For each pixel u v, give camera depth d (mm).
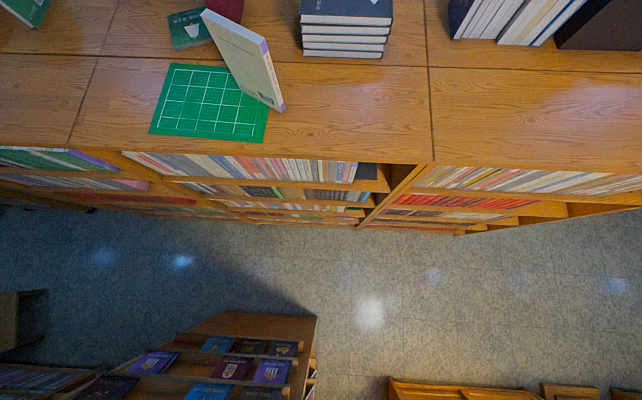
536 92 587
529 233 2086
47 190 1166
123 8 684
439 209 1104
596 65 604
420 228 1895
